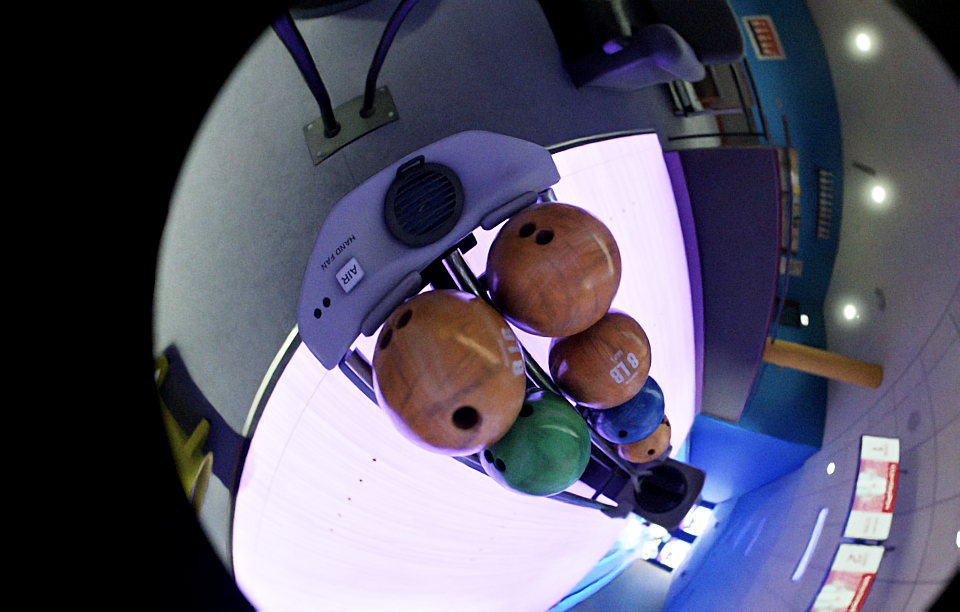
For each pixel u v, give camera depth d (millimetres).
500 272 275
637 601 4578
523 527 1067
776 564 1325
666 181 1588
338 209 124
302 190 157
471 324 208
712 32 338
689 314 2481
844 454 1476
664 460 1127
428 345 171
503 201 313
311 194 189
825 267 3691
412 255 228
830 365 1762
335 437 323
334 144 179
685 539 11457
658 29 317
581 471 339
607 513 804
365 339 432
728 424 3706
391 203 179
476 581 743
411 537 481
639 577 7476
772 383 3831
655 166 1426
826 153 1980
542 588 1462
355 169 277
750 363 2527
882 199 942
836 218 2743
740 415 3718
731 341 2521
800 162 2613
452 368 178
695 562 6418
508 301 288
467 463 358
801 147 2345
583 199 989
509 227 277
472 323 210
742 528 4342
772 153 960
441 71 305
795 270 4454
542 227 265
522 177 324
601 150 993
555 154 804
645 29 337
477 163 258
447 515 657
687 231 1893
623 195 1206
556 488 304
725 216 1611
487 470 301
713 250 1923
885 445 560
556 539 1405
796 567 878
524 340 910
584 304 296
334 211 120
